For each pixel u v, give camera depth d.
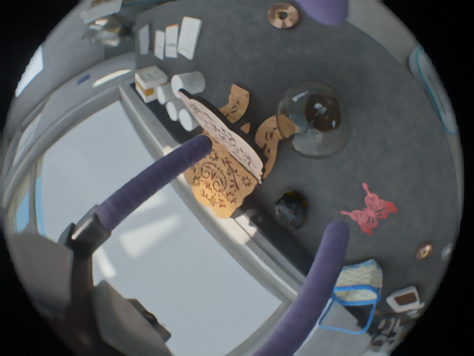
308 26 0.127
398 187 0.152
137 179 0.071
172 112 0.494
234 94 0.333
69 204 0.454
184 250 0.550
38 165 0.442
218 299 0.473
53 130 0.491
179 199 0.655
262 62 0.245
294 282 0.422
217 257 0.567
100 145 0.678
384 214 0.198
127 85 0.836
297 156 0.329
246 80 0.304
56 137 0.556
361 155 0.204
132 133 0.778
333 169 0.271
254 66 0.264
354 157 0.219
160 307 0.396
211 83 0.387
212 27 0.244
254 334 0.388
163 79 0.528
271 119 0.304
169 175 0.083
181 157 0.087
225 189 0.403
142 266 0.467
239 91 0.325
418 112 0.062
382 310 0.208
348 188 0.259
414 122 0.079
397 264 0.169
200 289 0.481
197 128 0.593
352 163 0.228
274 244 0.486
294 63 0.202
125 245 0.486
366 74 0.117
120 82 0.818
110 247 0.456
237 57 0.274
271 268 0.438
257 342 0.355
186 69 0.419
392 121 0.121
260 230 0.504
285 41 0.180
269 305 0.489
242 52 0.256
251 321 0.437
